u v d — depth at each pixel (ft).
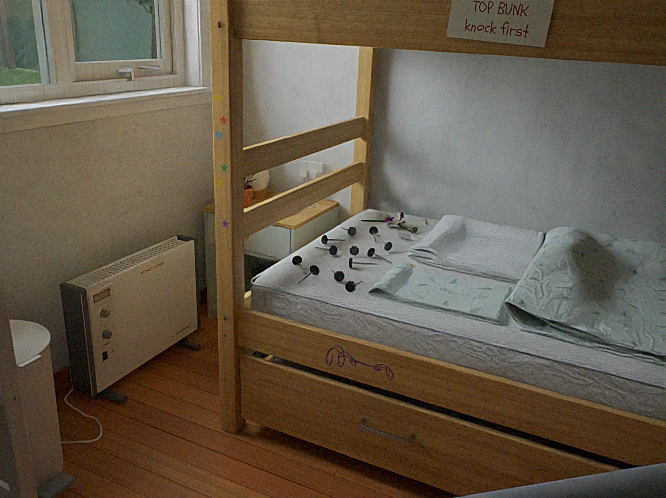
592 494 1.715
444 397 5.047
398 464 5.453
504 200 7.577
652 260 6.240
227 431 6.263
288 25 4.660
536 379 4.741
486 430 4.961
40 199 6.141
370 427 5.338
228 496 5.413
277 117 8.641
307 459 5.917
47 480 5.360
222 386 6.083
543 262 5.702
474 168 7.622
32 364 4.948
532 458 4.843
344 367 5.408
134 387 6.925
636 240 6.520
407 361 5.100
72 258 6.661
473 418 5.496
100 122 6.648
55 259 6.455
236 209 5.426
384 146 8.061
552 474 4.807
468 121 7.479
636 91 6.592
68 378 6.893
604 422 4.505
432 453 5.254
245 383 5.985
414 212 8.156
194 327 7.859
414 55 7.527
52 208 6.294
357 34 4.443
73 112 6.256
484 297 5.447
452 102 7.496
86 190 6.654
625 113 6.702
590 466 4.645
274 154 5.964
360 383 5.959
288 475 5.697
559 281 5.396
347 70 7.969
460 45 4.150
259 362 5.820
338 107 8.183
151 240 7.769
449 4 4.101
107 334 6.349
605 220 7.127
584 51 3.832
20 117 5.723
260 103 8.694
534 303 5.005
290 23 4.648
